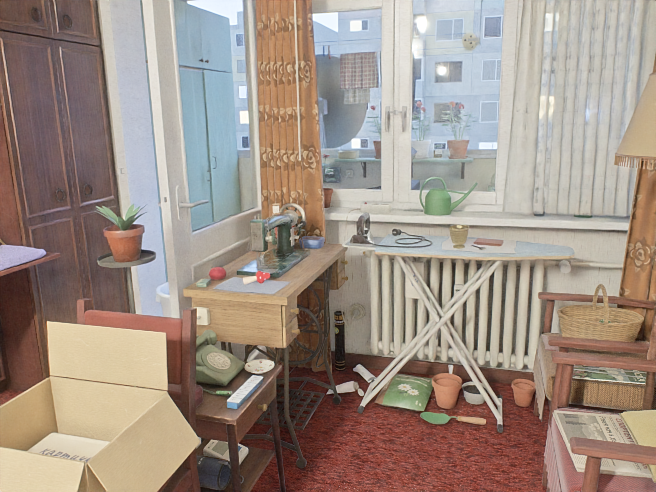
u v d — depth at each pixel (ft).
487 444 7.507
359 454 7.344
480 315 8.671
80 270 9.680
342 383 9.303
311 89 8.416
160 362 4.466
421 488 6.652
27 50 8.379
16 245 8.566
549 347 7.226
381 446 7.511
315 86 8.276
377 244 7.741
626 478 4.638
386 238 8.264
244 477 5.902
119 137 10.275
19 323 8.923
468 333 8.776
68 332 4.681
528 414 8.231
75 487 3.516
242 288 6.409
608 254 8.318
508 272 8.398
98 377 4.653
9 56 8.077
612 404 6.325
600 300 7.522
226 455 6.089
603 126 7.442
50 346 4.752
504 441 7.567
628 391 6.244
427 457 7.250
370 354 9.841
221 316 6.384
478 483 6.720
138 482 3.808
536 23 7.366
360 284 9.591
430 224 8.997
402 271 9.123
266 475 6.953
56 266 9.141
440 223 8.521
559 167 7.726
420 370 9.580
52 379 4.779
